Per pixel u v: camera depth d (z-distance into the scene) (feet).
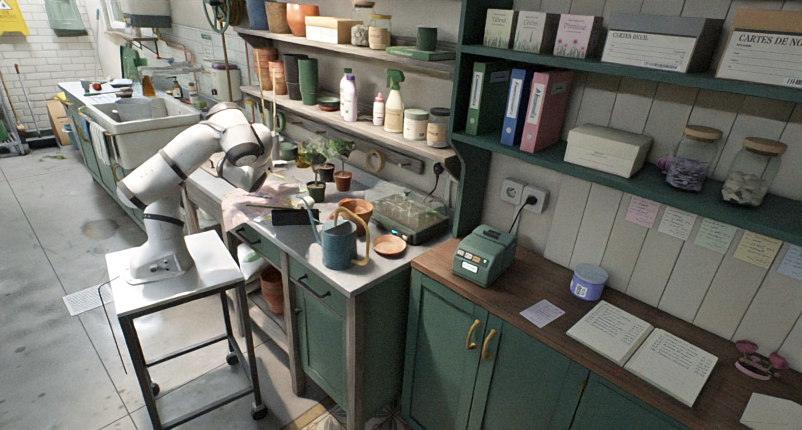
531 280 4.552
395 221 5.423
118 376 6.668
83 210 11.389
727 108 3.394
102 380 6.583
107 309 8.013
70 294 8.318
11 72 14.726
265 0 6.696
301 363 6.261
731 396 3.303
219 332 7.653
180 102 10.577
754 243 3.520
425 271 4.683
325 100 6.539
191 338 7.482
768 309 3.600
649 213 4.020
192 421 6.054
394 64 5.867
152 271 4.790
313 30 5.820
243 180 5.539
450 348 4.835
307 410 6.326
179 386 6.570
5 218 10.770
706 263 3.823
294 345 6.061
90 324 7.637
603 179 3.464
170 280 4.873
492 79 4.192
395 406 6.483
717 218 2.992
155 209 4.719
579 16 3.411
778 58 2.617
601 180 3.477
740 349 3.516
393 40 5.596
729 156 3.477
